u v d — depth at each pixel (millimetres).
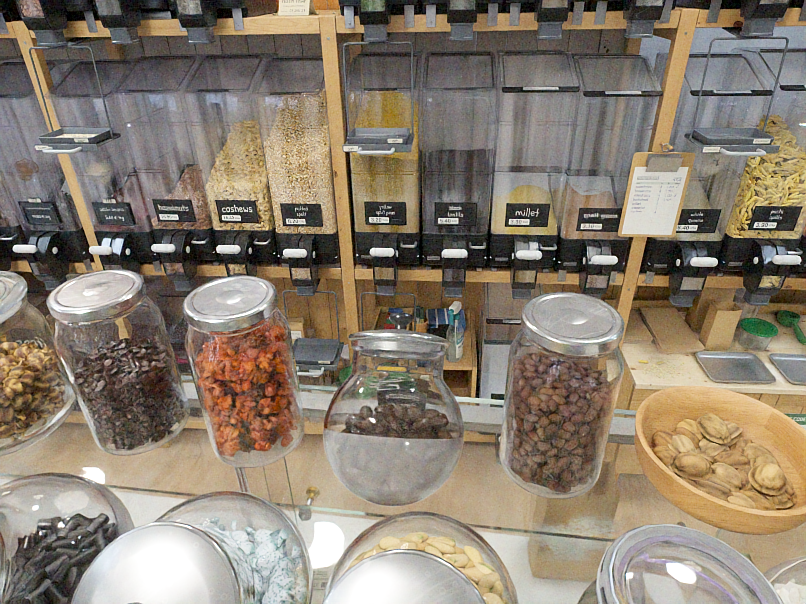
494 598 400
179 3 1359
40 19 1405
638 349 1928
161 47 1961
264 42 1923
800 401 1759
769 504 506
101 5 1376
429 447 569
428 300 2414
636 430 557
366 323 2506
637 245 1709
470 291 2372
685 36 1403
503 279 1814
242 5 1441
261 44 1928
